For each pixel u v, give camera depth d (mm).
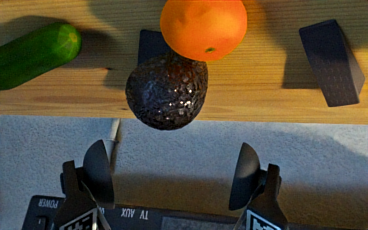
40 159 604
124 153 566
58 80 440
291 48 304
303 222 451
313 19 263
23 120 654
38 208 456
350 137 484
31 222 450
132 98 265
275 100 412
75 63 387
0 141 646
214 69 359
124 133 583
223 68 354
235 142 525
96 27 312
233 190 162
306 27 271
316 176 472
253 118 479
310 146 493
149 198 520
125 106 499
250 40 300
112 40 330
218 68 355
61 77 429
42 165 597
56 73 420
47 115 591
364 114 418
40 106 549
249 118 481
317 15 258
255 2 253
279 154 499
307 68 333
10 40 356
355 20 257
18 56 313
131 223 414
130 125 587
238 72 358
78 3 282
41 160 602
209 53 249
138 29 306
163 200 513
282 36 289
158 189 523
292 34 284
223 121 546
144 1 268
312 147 491
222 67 352
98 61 375
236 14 225
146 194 524
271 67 340
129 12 284
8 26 330
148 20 292
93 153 165
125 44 334
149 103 257
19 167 608
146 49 321
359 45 286
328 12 253
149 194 523
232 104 441
